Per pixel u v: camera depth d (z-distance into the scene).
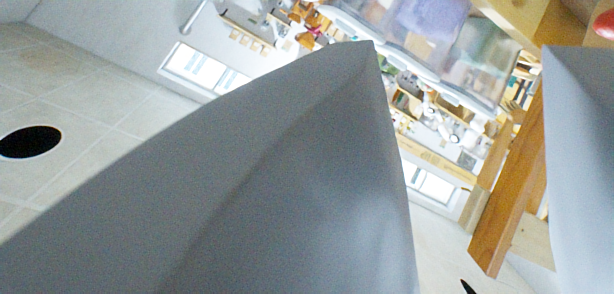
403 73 3.217
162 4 2.352
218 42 2.513
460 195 3.561
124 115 1.751
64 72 1.793
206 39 2.477
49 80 1.649
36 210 1.012
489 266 0.337
